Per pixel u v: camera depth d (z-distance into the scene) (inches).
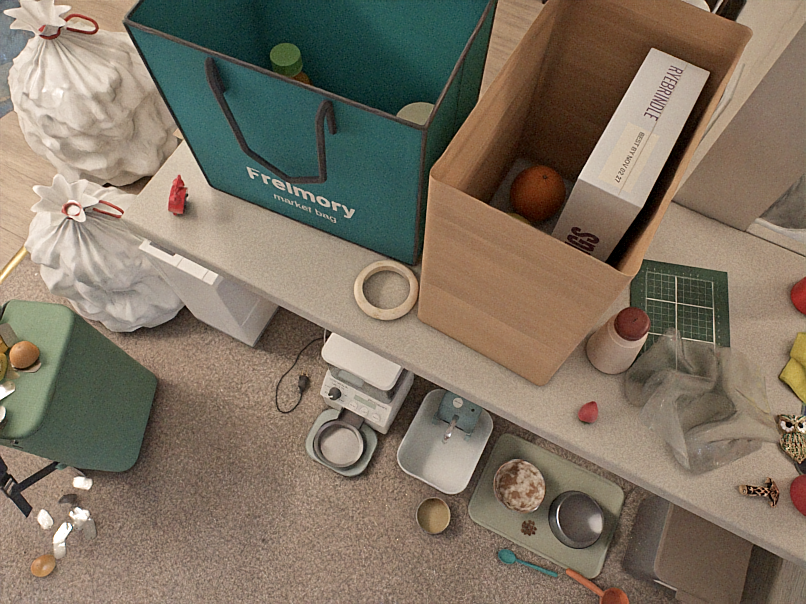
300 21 31.70
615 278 19.62
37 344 48.67
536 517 62.98
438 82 31.46
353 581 60.39
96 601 59.22
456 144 21.86
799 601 48.88
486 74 85.90
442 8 27.40
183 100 27.95
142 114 71.10
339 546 61.55
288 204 33.11
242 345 69.63
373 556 61.31
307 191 30.86
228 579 60.22
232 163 31.53
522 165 36.40
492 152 28.74
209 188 35.31
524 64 25.58
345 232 33.28
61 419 49.27
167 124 74.30
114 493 63.11
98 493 63.08
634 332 27.75
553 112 32.25
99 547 61.09
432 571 60.90
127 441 60.79
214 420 66.25
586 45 27.82
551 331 25.29
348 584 60.28
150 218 34.46
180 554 61.00
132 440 61.85
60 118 65.64
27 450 51.19
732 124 29.48
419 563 61.15
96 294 63.01
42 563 59.24
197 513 62.53
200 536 61.69
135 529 61.81
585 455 30.57
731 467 29.78
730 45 24.38
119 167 73.39
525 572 61.04
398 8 28.40
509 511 63.15
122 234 60.45
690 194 34.64
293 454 65.03
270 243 34.01
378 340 31.93
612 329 28.87
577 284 21.22
